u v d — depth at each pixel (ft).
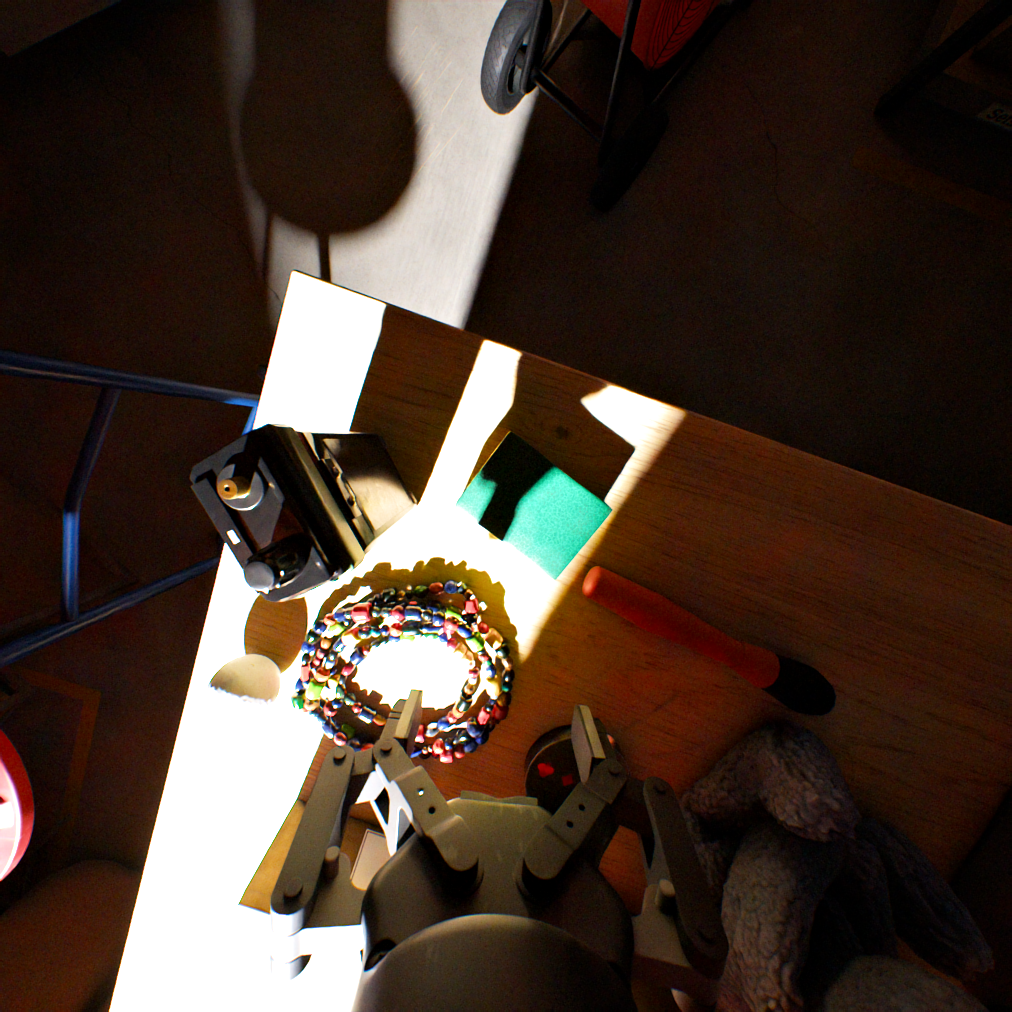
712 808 0.858
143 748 4.147
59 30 2.912
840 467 0.803
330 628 0.844
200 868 0.977
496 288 3.401
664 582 0.846
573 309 3.417
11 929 3.463
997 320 3.378
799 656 0.867
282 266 3.400
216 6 3.114
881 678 0.872
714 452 0.802
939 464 3.571
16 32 2.855
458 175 3.271
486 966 0.270
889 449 3.557
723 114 3.174
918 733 0.891
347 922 0.368
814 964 0.684
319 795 0.465
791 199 3.260
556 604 0.857
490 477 0.739
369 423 0.804
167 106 3.227
